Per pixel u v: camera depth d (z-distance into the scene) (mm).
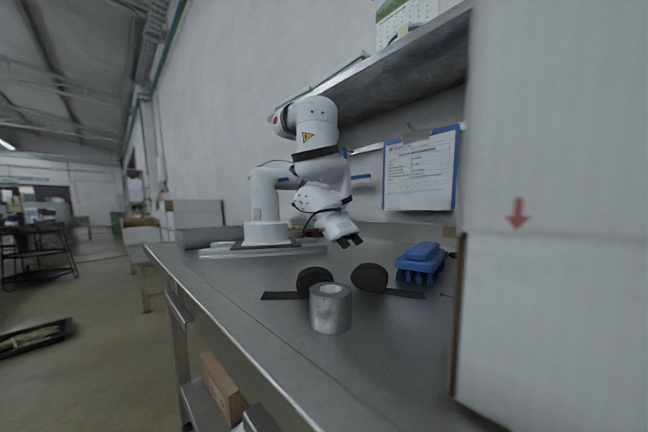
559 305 96
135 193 4771
